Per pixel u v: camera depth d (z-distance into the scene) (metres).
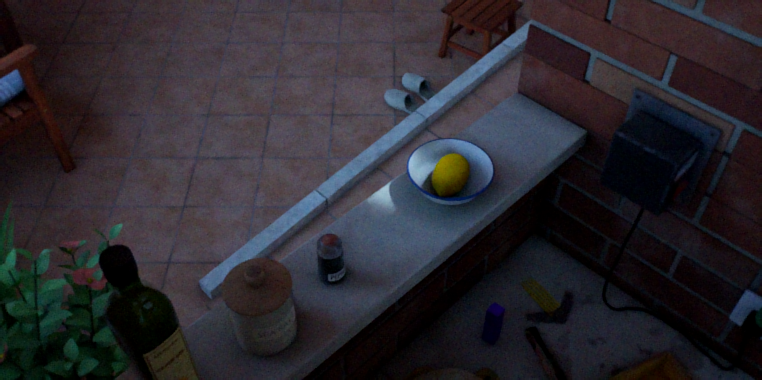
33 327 1.830
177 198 3.249
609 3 1.122
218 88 3.799
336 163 3.393
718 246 1.211
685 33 1.050
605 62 1.185
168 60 3.977
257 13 4.293
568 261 1.496
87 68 3.935
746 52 0.998
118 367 1.663
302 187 3.287
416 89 3.721
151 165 3.399
